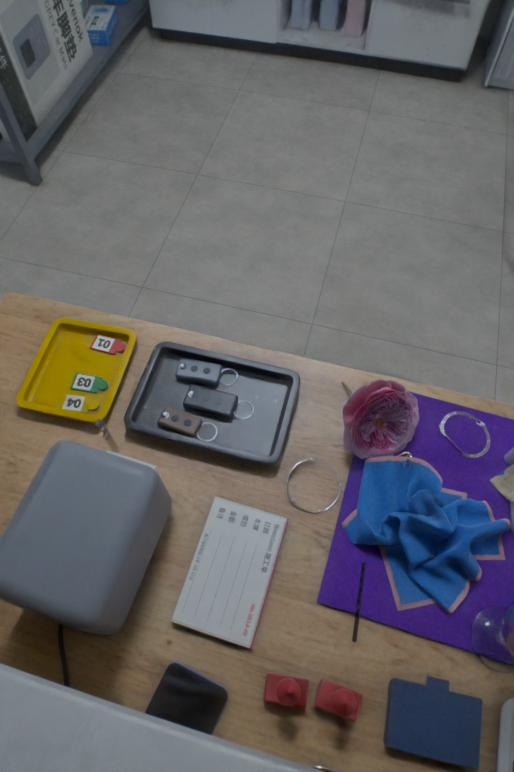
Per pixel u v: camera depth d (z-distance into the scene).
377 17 2.155
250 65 2.419
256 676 0.548
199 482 0.653
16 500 0.642
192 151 2.116
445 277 1.787
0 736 0.323
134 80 2.367
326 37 2.359
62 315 0.779
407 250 1.848
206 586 0.584
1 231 1.908
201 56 2.460
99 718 0.328
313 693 0.540
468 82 2.351
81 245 1.869
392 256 1.834
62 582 0.473
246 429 0.683
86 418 0.677
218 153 2.109
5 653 0.559
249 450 0.669
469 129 2.182
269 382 0.717
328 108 2.253
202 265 1.818
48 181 2.037
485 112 2.241
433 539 0.600
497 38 2.238
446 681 0.532
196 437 0.678
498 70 2.240
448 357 1.631
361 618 0.575
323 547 0.613
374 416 0.627
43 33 1.911
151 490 0.523
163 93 2.315
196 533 0.622
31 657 0.557
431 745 0.504
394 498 0.628
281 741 0.520
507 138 2.154
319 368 0.732
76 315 0.779
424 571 0.591
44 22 1.901
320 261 1.824
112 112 2.250
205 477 0.656
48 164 2.087
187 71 2.399
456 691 0.539
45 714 0.329
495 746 0.515
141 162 2.086
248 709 0.534
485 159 2.088
